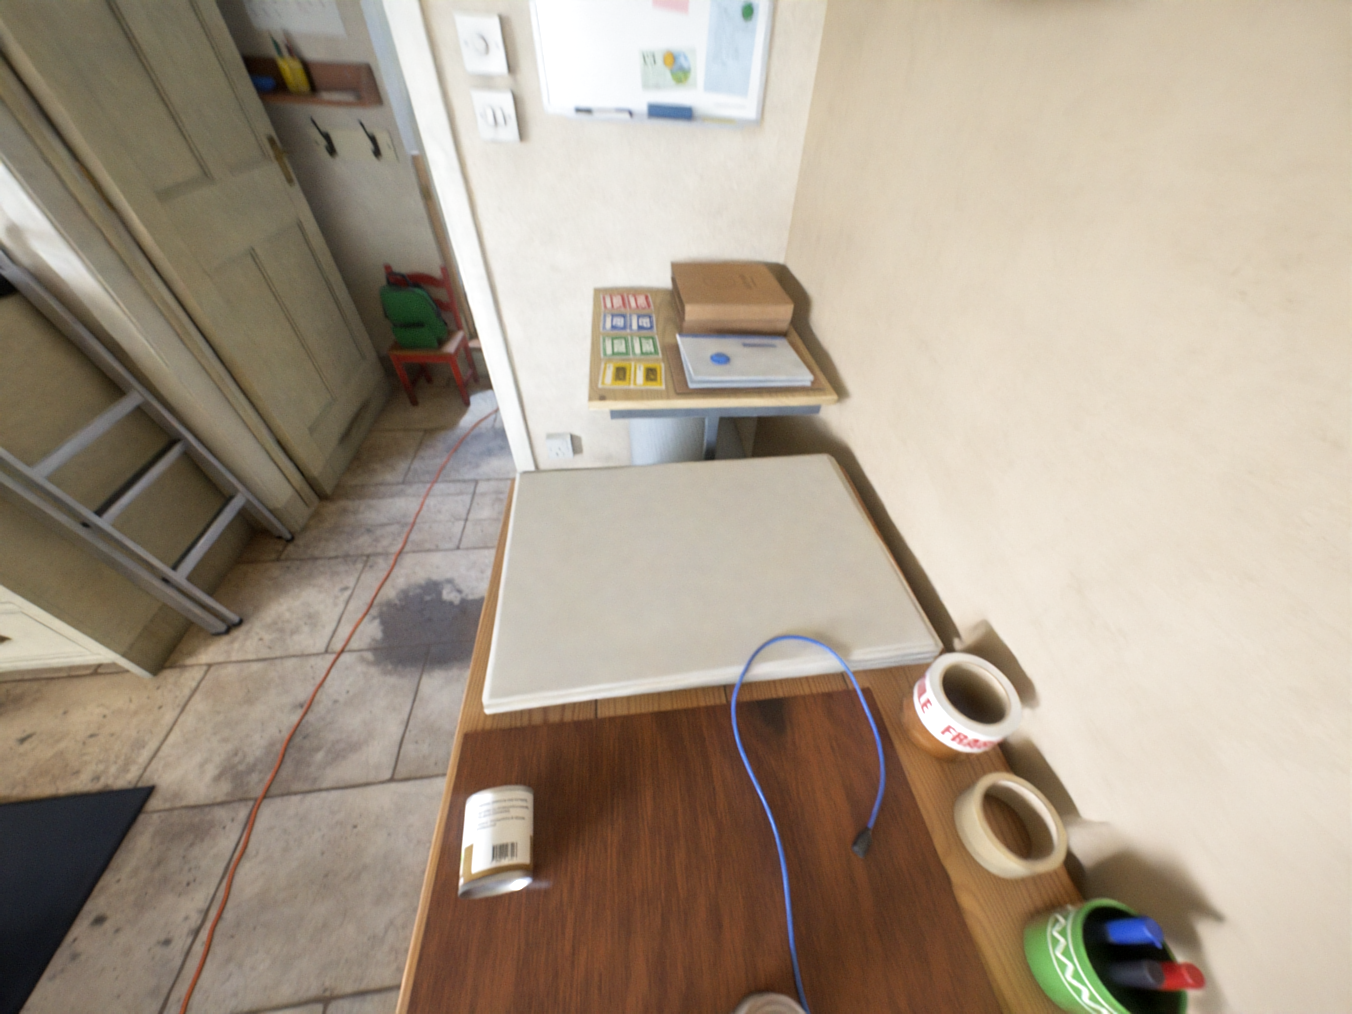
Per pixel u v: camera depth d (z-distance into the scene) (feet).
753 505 2.789
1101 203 1.505
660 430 4.206
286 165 5.796
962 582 2.259
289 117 6.025
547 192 3.815
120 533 3.951
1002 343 1.933
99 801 3.773
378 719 4.376
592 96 3.419
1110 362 1.507
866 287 2.978
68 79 3.526
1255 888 1.223
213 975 3.159
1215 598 1.270
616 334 3.636
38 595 3.675
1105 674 1.586
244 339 5.014
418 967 1.414
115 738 4.127
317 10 5.421
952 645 2.360
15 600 3.584
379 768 4.091
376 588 5.376
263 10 5.366
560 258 4.168
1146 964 1.189
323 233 6.936
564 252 4.139
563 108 3.437
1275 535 1.143
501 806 1.535
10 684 4.391
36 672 4.481
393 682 4.628
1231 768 1.258
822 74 3.409
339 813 3.842
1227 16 1.173
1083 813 1.698
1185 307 1.298
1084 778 1.686
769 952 1.487
